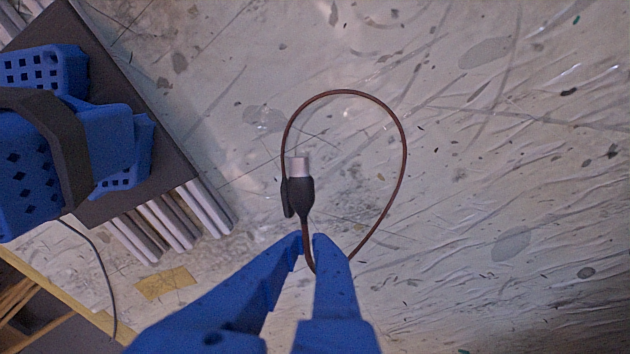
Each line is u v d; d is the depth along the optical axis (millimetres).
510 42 166
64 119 110
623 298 251
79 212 229
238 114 204
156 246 264
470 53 171
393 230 240
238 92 196
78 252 293
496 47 168
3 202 96
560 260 238
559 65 169
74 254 295
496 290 262
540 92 177
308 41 176
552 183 206
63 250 294
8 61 158
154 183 207
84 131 120
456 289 266
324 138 206
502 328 286
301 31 174
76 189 120
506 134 192
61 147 106
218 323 69
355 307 74
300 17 170
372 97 185
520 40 165
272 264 95
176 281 299
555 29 161
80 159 120
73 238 284
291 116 198
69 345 2022
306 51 179
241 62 186
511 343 295
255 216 247
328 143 208
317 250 102
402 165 204
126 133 150
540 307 266
